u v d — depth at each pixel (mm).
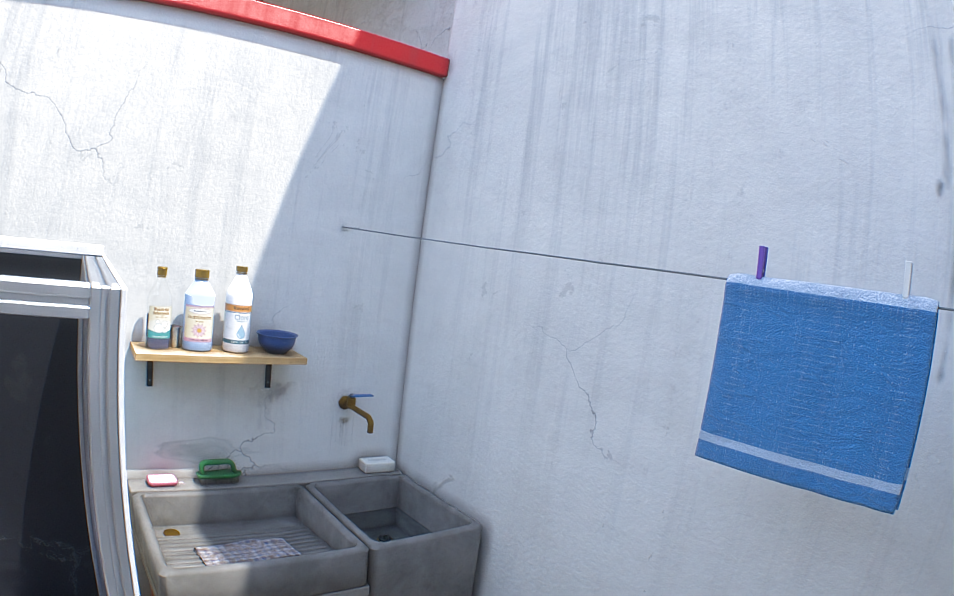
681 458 1341
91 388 443
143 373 1631
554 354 1691
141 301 1609
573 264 1660
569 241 1677
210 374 1781
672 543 1327
